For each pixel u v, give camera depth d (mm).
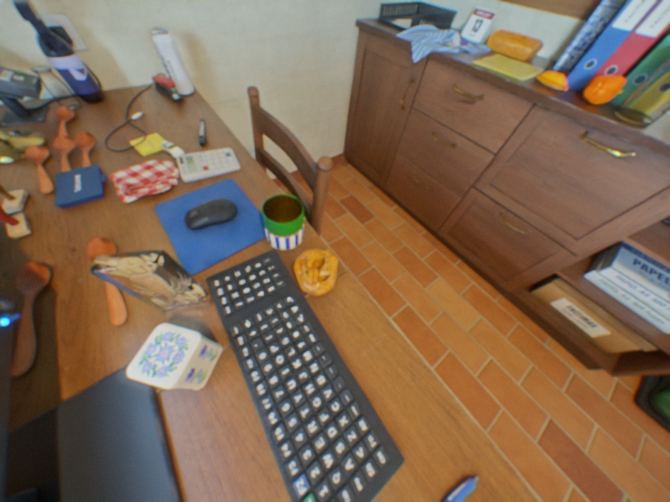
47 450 273
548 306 1151
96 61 777
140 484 262
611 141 692
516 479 298
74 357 338
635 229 748
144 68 856
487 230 1149
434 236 1512
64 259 427
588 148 742
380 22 1172
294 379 327
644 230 808
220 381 335
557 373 1081
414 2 1249
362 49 1250
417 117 1168
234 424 308
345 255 1377
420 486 287
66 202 486
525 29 1027
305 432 296
